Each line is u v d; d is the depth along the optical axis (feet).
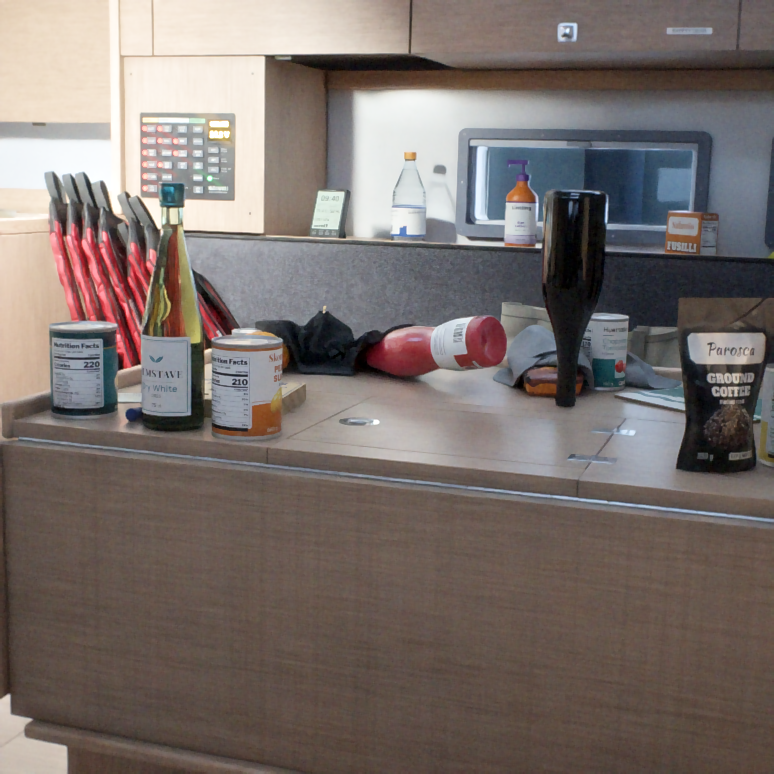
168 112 9.491
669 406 5.529
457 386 6.013
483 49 8.566
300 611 4.558
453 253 8.741
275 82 9.392
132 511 4.729
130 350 8.287
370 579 4.442
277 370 4.700
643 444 4.788
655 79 9.474
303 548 4.511
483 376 6.344
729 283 8.124
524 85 9.811
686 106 9.491
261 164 9.316
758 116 9.331
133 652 4.833
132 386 5.772
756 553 3.973
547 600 4.233
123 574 4.789
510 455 4.539
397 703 4.487
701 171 9.421
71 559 4.858
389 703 4.498
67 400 4.965
